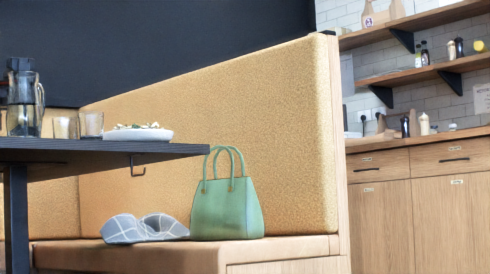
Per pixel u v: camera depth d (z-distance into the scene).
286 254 2.477
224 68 3.100
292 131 2.754
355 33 4.757
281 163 2.797
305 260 2.532
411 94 4.721
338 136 2.698
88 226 3.982
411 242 3.974
